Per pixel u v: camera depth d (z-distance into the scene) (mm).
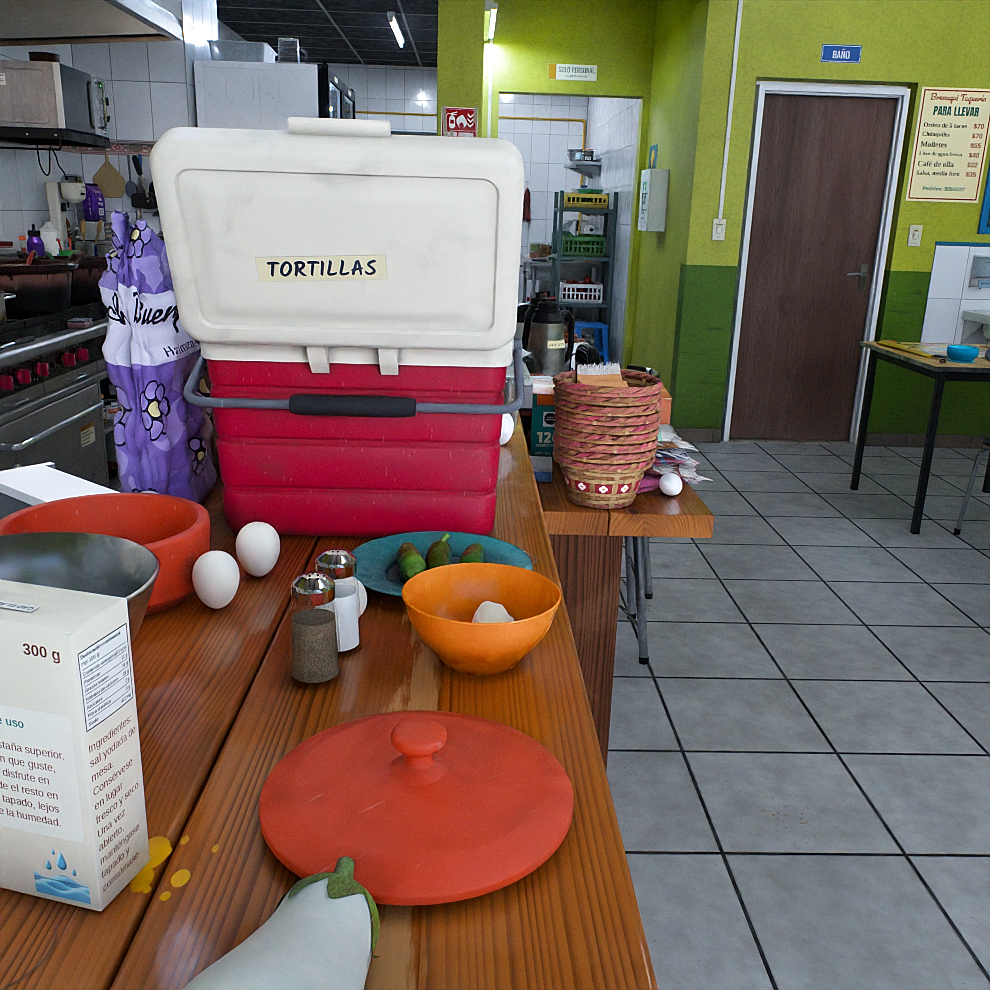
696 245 5425
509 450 1475
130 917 490
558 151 10431
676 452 1935
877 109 5319
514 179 830
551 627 848
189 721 676
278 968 364
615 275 8093
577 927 492
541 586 801
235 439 1017
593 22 6519
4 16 4064
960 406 5744
